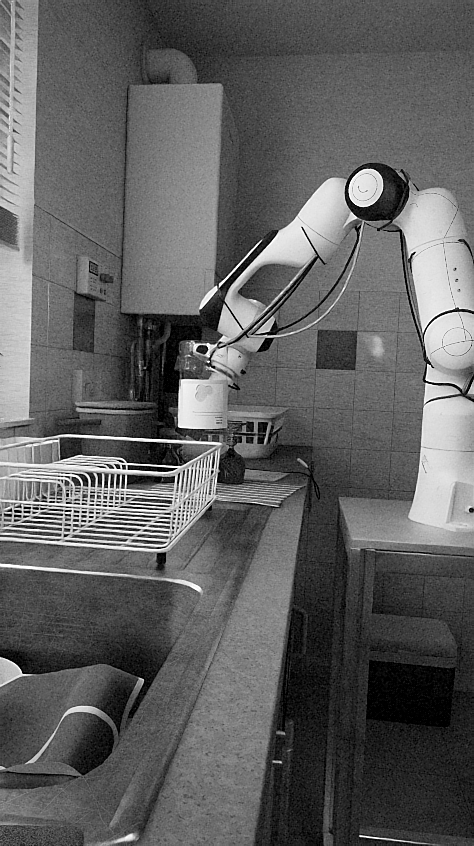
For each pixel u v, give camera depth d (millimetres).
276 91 2402
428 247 1146
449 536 1076
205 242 1918
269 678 511
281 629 614
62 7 1455
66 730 587
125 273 1957
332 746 1411
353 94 2365
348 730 1050
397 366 2396
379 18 2125
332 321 2420
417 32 2199
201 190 1912
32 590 770
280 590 730
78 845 278
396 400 2403
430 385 1217
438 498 1148
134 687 671
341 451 2441
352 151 2376
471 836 1627
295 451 2255
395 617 2338
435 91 2325
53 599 766
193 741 417
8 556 832
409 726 2145
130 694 665
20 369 1387
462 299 1113
